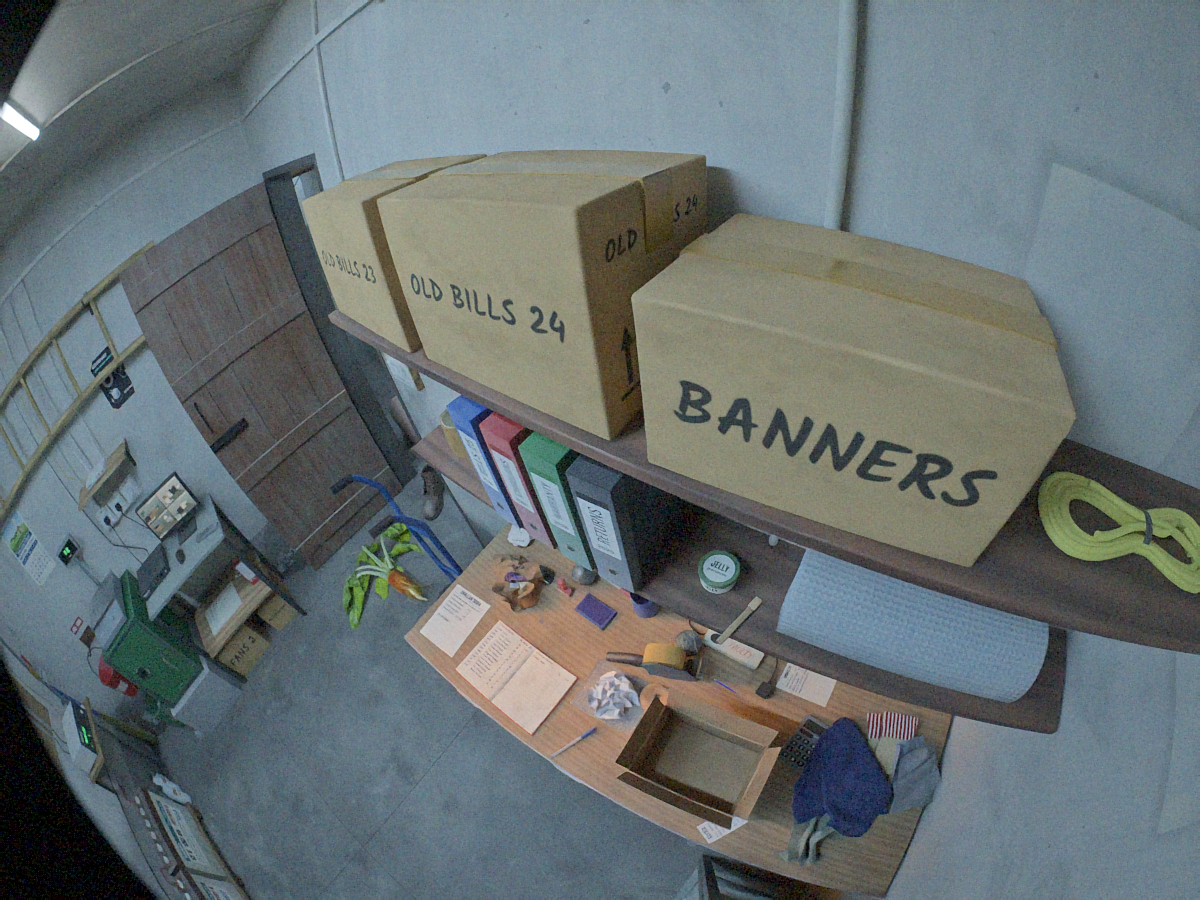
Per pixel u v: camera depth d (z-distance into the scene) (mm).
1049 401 223
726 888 743
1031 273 370
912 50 311
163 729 754
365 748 1274
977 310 303
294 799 914
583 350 396
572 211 312
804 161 435
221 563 1512
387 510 2392
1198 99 156
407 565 2108
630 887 966
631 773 748
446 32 521
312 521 1935
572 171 403
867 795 731
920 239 420
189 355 1156
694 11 381
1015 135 306
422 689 1578
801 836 686
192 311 1128
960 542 314
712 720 834
